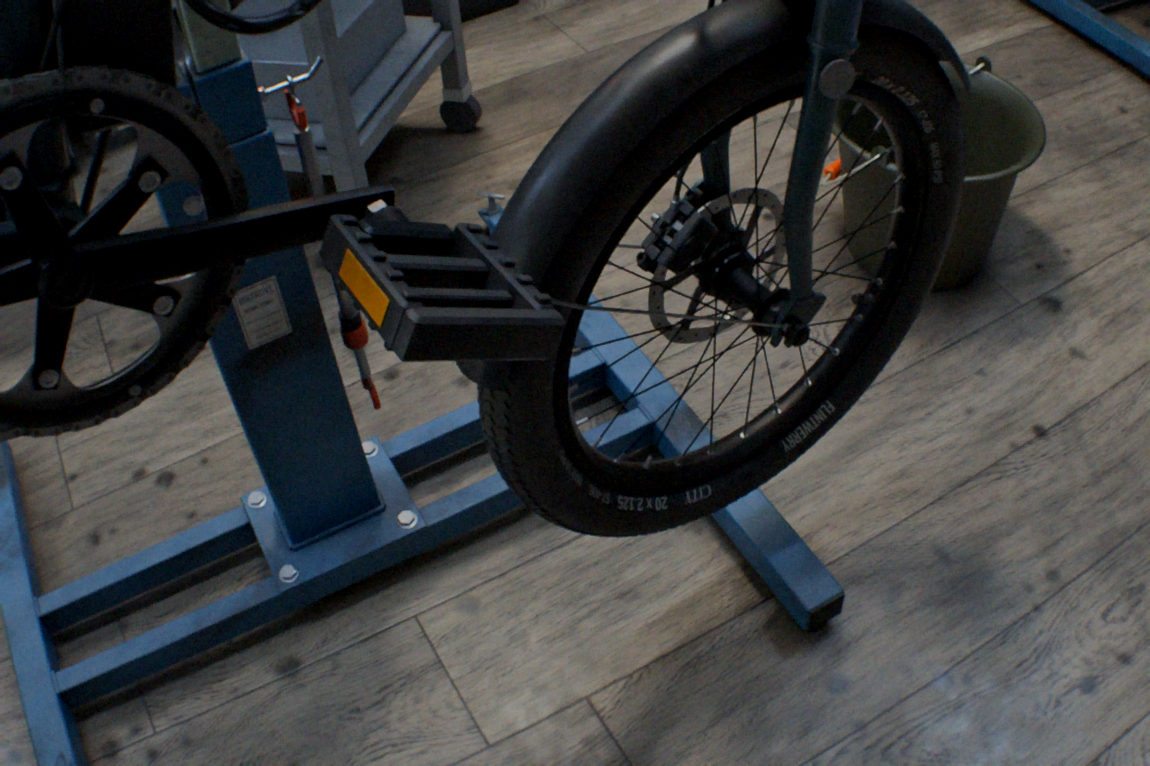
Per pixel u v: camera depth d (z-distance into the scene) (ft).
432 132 6.350
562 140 2.496
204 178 1.798
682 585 4.173
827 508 4.372
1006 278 5.230
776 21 2.517
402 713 3.856
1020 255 5.342
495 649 4.027
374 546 4.080
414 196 5.932
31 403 1.853
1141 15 7.122
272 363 3.519
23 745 3.751
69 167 1.774
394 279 1.680
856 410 4.712
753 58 2.553
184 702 3.899
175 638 3.858
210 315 1.972
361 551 4.067
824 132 2.651
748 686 3.857
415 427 4.797
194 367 5.140
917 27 2.794
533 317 1.765
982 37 6.857
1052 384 4.738
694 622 4.058
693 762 3.667
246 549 4.390
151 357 1.968
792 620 4.032
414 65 5.588
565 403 2.950
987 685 3.765
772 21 2.513
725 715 3.784
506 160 6.102
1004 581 4.063
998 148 5.161
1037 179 5.769
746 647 3.968
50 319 1.766
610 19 7.159
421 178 6.041
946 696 3.754
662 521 3.508
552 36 7.042
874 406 4.721
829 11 2.434
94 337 5.343
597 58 6.809
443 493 4.542
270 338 3.454
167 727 3.824
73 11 1.565
